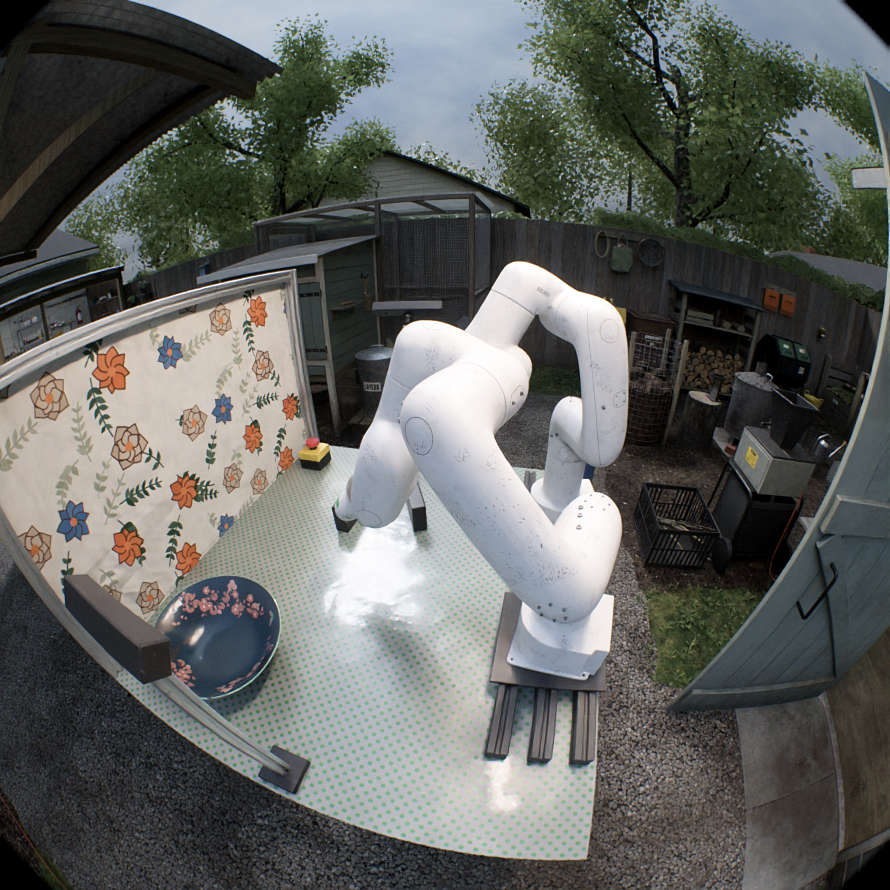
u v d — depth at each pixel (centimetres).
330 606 62.1
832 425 310.2
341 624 58.8
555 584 29.0
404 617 60.7
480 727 42.6
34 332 443.1
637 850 52.1
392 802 32.1
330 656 52.8
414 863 58.1
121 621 14.7
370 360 262.1
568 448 65.8
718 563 152.6
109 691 87.3
